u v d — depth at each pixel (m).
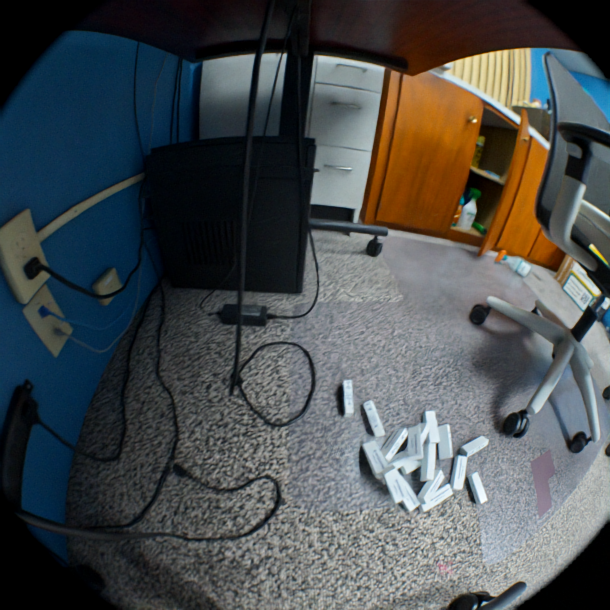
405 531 0.205
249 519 0.216
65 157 0.161
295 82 0.435
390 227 1.118
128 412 0.300
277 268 0.555
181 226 0.460
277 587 0.125
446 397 0.408
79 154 0.193
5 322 0.091
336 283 0.683
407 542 0.187
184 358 0.422
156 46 0.193
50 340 0.194
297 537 0.202
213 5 0.111
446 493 0.240
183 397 0.356
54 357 0.202
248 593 0.106
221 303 0.564
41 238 0.158
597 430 0.155
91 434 0.233
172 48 0.238
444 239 1.154
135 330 0.451
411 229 1.124
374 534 0.206
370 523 0.222
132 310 0.474
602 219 0.137
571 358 0.321
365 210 1.080
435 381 0.440
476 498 0.221
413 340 0.532
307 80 0.432
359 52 0.361
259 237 0.498
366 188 1.059
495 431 0.332
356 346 0.503
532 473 0.224
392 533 0.205
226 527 0.197
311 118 0.614
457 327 0.584
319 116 0.610
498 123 0.801
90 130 0.192
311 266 0.742
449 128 0.731
